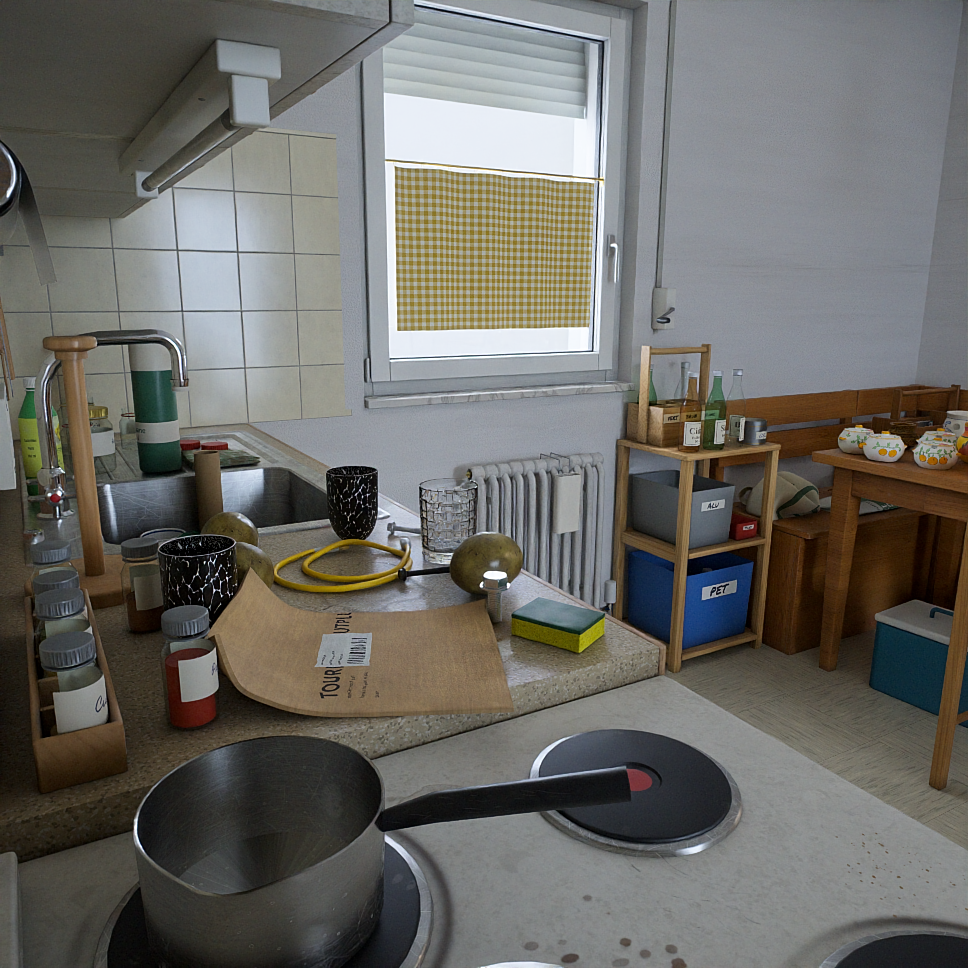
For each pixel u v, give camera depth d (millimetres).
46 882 517
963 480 2214
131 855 542
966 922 485
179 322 2062
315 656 765
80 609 665
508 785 461
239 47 590
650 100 2637
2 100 771
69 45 601
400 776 632
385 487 2445
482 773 636
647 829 557
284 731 643
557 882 518
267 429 2231
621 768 461
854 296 3327
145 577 813
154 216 1985
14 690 709
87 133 927
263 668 721
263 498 1632
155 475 1577
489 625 825
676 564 2650
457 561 909
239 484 1605
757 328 3087
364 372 2412
